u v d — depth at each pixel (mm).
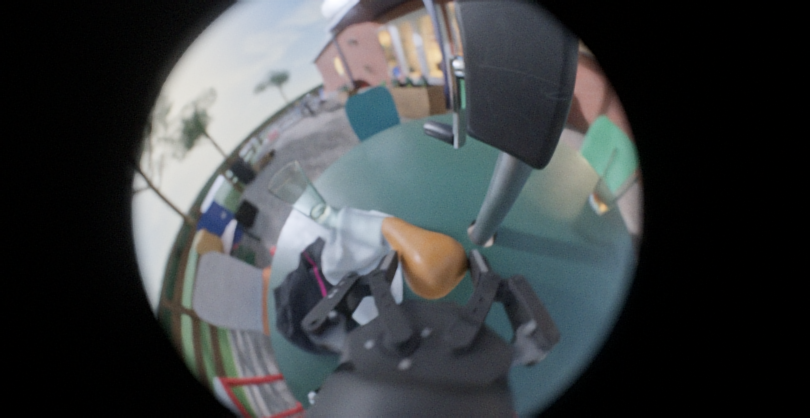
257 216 1947
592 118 665
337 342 59
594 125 233
